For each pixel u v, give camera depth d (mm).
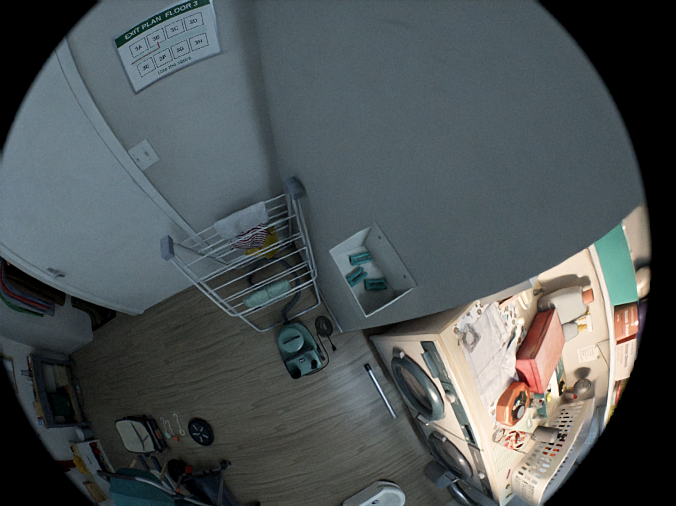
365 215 348
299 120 421
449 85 98
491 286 146
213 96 477
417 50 97
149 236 811
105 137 316
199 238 1039
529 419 287
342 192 395
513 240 110
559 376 318
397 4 69
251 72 465
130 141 410
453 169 143
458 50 68
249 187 948
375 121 206
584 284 276
